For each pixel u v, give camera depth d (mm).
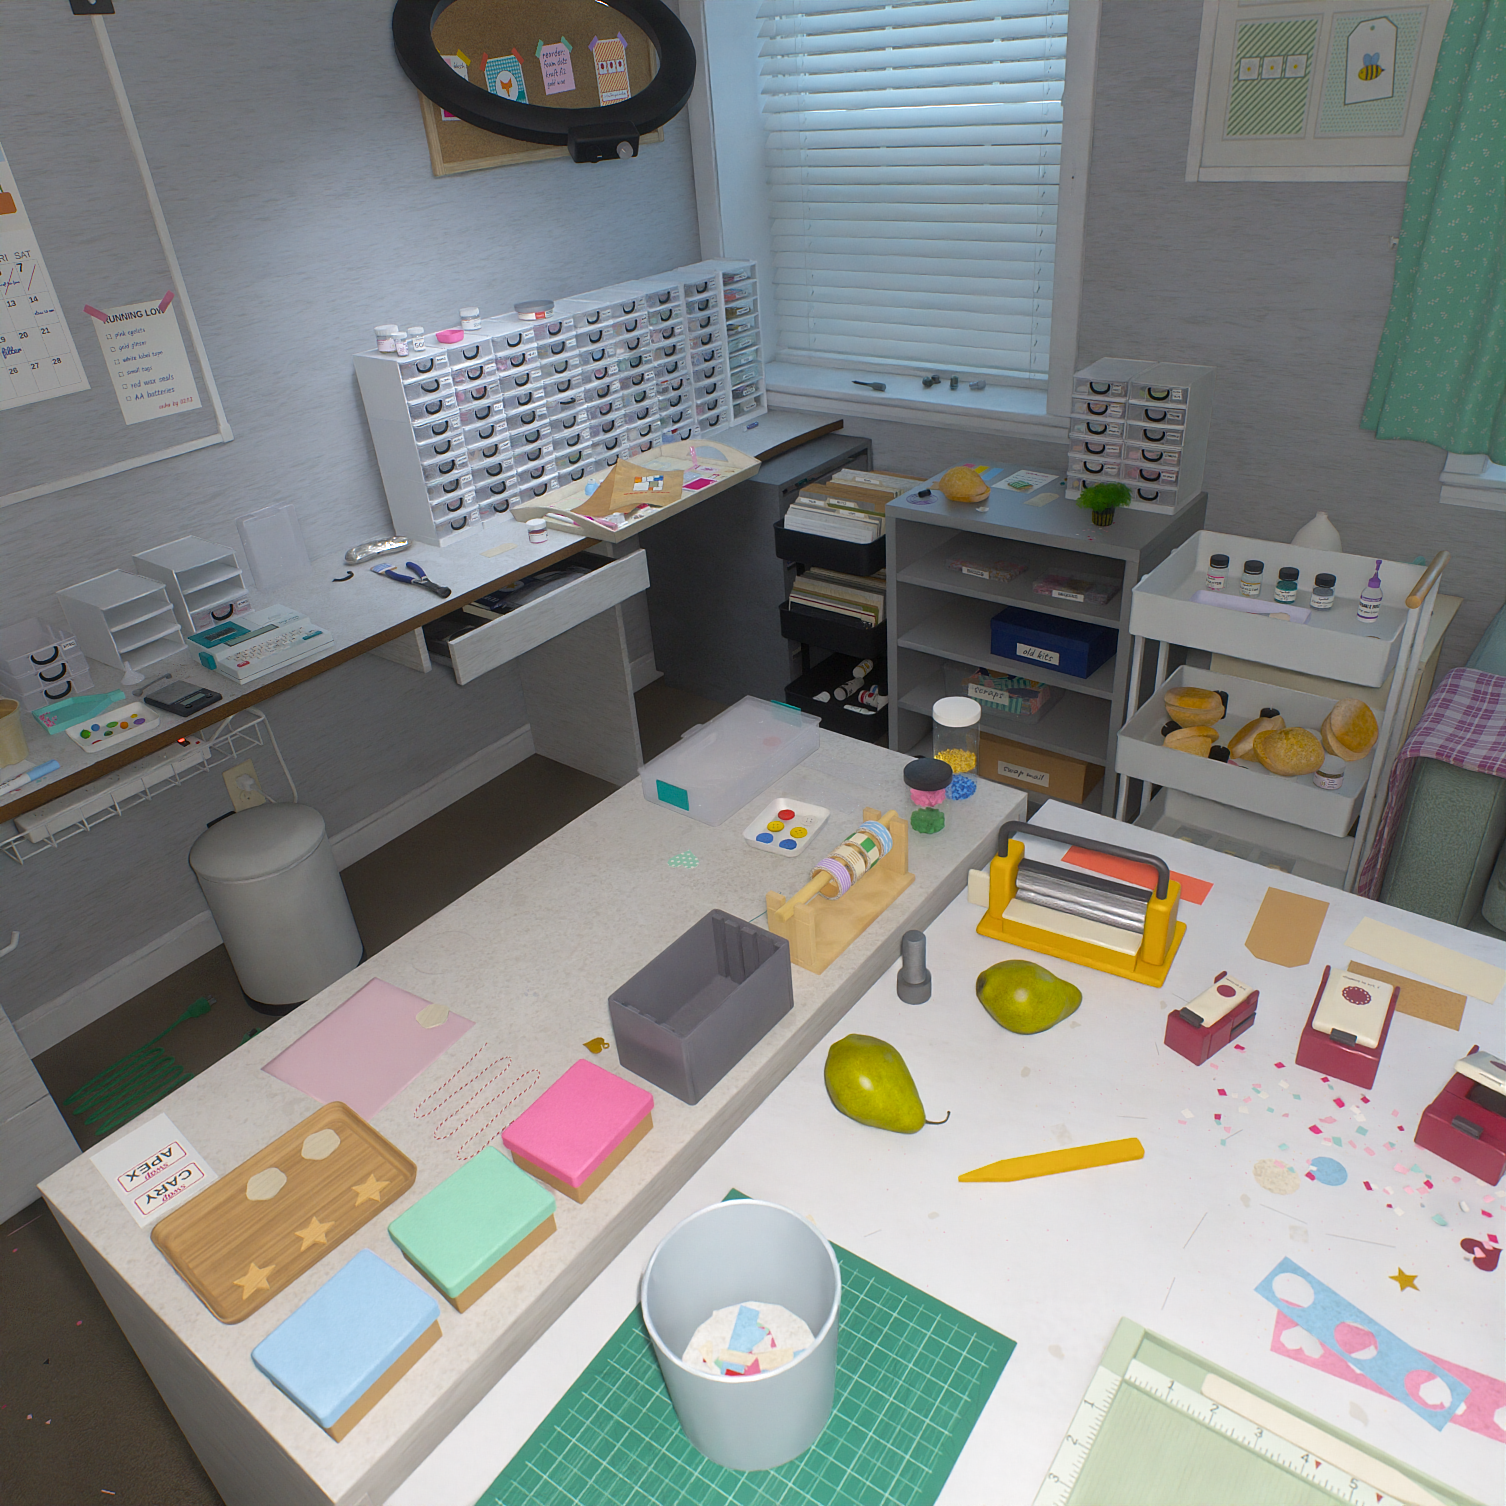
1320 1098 892
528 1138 867
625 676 2827
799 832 1231
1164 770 2139
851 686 3205
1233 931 1061
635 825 1275
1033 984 937
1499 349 2134
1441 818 1852
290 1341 740
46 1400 1714
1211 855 1158
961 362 3122
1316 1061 909
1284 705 2282
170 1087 2230
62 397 2064
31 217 1954
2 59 1864
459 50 2478
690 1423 678
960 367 3161
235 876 2201
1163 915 980
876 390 3118
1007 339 3034
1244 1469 660
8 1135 1900
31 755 1868
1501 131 2006
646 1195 873
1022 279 2917
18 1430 1678
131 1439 1655
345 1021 1041
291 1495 799
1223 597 2119
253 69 2170
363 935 2594
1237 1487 652
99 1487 1601
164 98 2065
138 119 2041
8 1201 1930
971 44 2771
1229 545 2206
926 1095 922
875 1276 787
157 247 2122
